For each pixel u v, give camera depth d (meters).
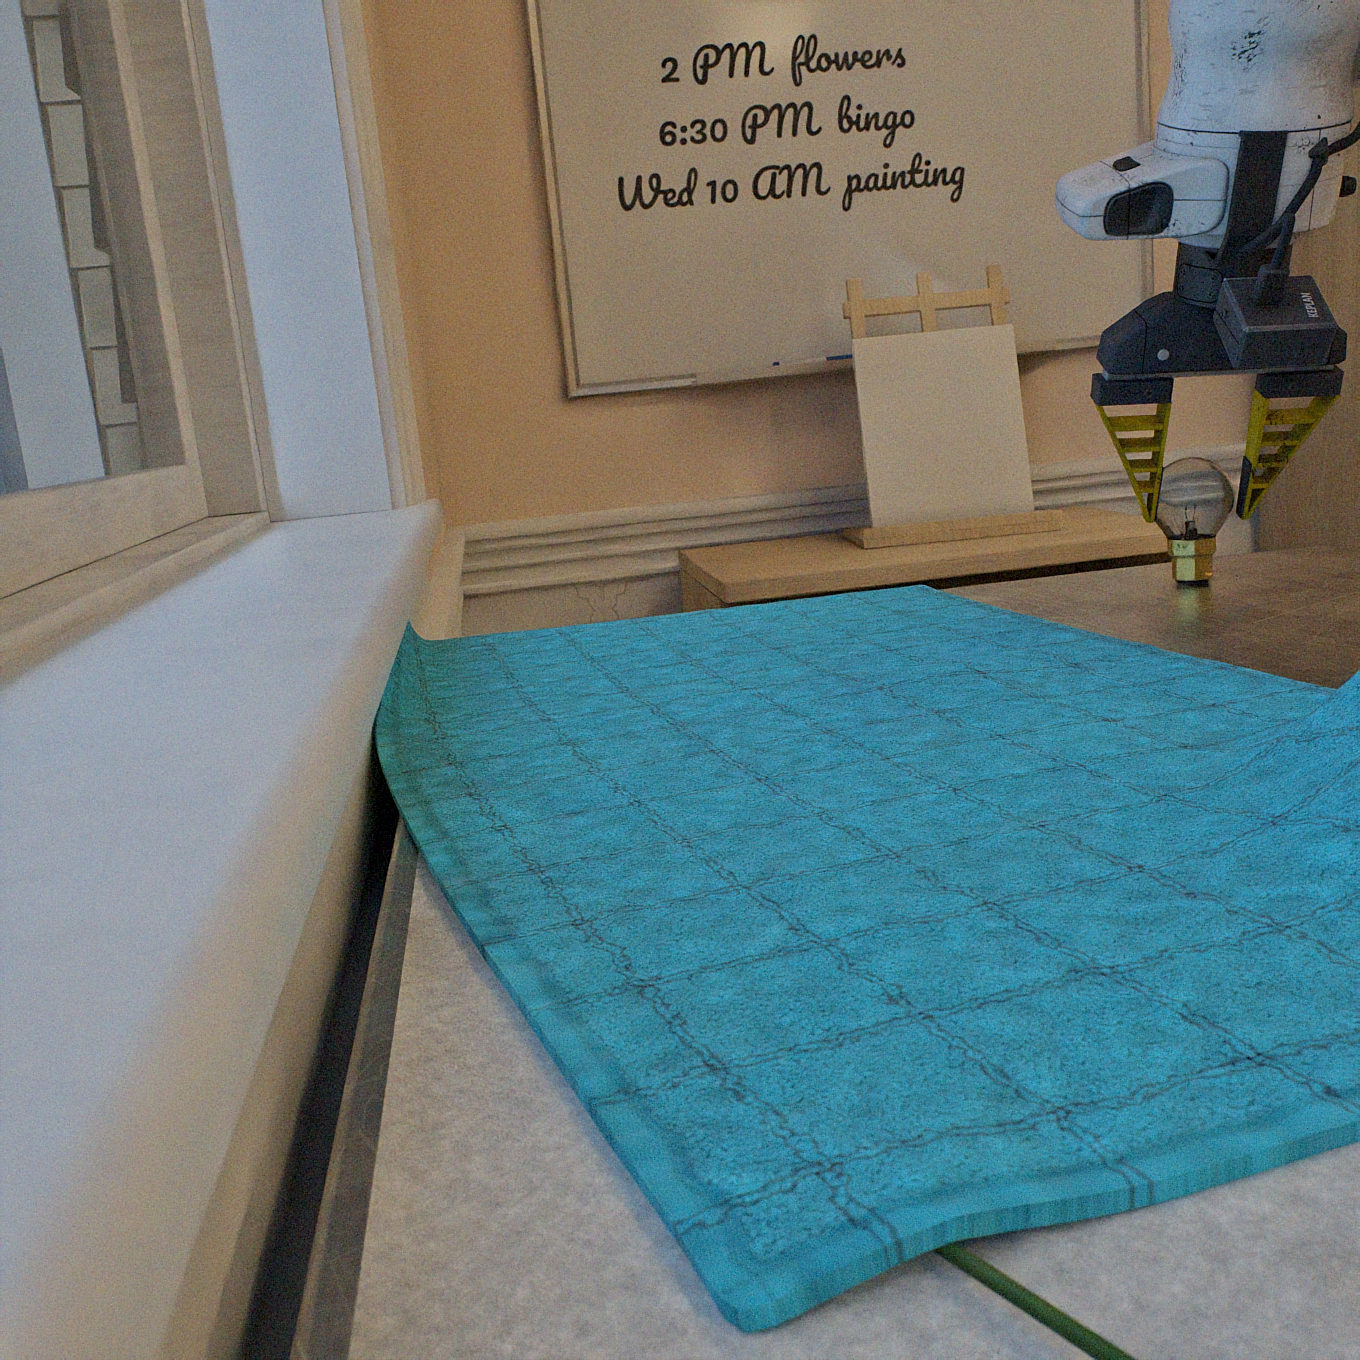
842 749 0.472
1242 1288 0.192
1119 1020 0.263
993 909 0.322
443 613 1.242
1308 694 0.495
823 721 0.513
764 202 2.143
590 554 2.208
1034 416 2.289
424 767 0.503
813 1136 0.228
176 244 0.976
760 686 0.583
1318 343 0.614
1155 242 2.262
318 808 0.277
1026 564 1.854
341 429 1.040
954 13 2.130
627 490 2.211
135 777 0.289
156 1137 0.147
